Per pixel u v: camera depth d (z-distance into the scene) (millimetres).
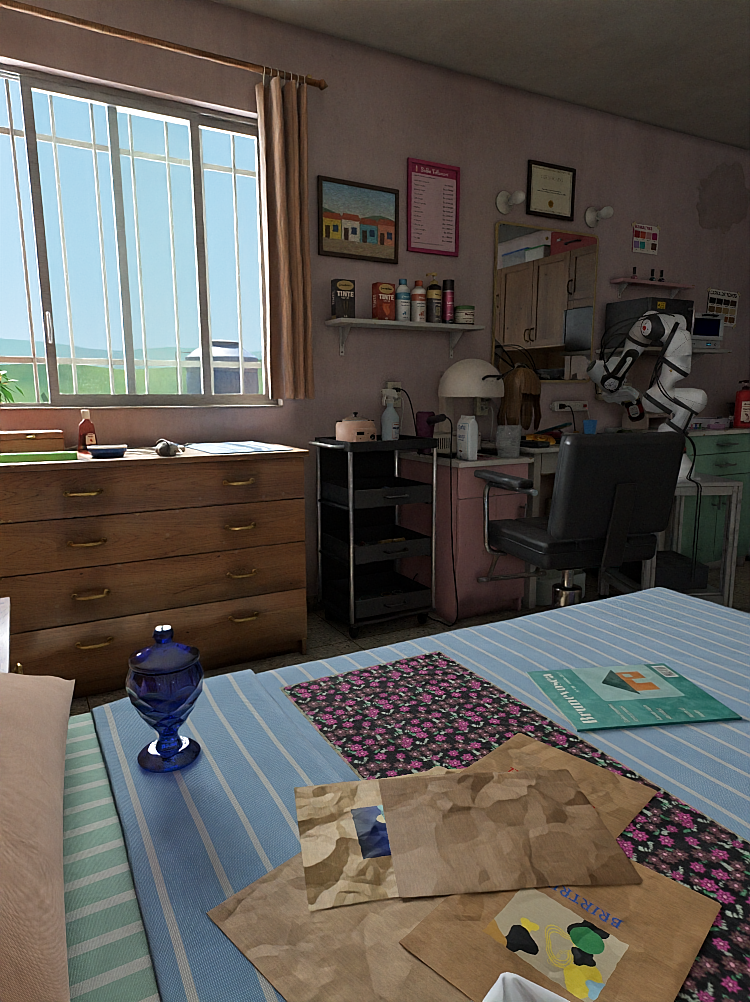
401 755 924
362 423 2639
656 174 3694
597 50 2834
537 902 660
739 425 3645
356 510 2942
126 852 744
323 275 2829
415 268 3042
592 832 761
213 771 888
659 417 3610
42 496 1996
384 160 2891
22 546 1989
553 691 1112
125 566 2142
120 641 2168
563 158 3365
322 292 2838
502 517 2877
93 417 2470
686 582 2860
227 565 2309
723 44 2808
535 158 3281
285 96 2542
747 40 2782
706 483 2706
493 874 694
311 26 2635
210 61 2496
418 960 595
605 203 3544
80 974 593
